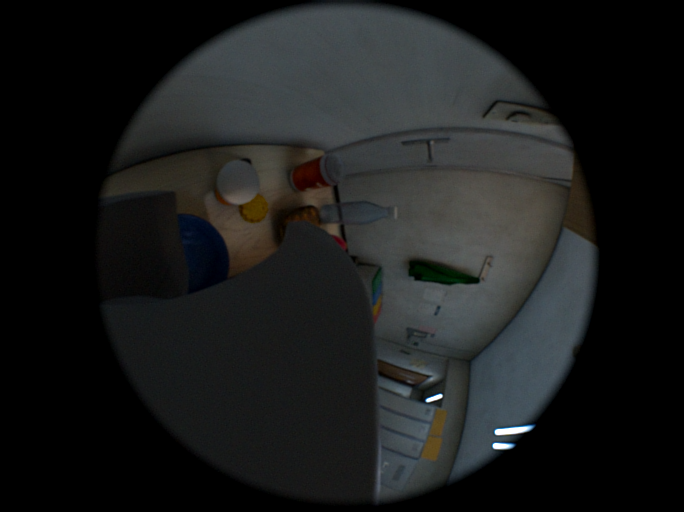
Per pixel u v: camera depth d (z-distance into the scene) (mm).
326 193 388
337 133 239
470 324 1297
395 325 2092
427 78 67
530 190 464
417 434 682
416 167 875
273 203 253
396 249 1465
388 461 469
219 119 82
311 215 281
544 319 421
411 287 1584
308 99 109
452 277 1101
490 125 119
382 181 1192
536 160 159
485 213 803
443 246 1158
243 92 62
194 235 126
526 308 710
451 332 1524
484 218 825
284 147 240
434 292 1429
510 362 645
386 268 1658
